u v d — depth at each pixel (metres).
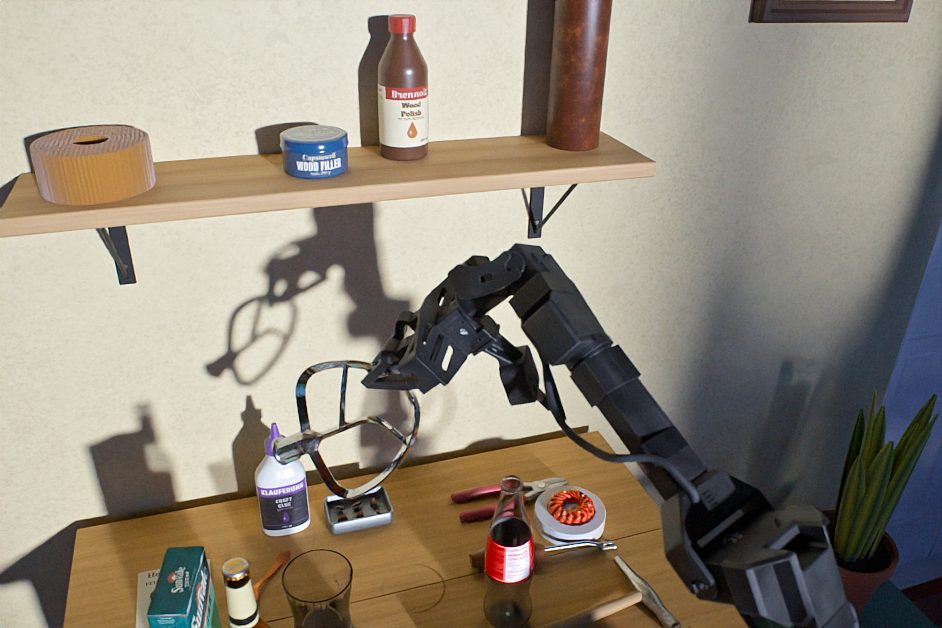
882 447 1.346
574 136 0.956
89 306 0.946
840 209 1.270
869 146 1.229
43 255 0.900
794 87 1.131
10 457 1.002
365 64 0.920
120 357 0.989
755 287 1.288
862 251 1.332
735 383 1.379
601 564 1.027
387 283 1.064
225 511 1.098
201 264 0.968
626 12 0.995
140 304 0.966
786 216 1.239
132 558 1.014
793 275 1.304
